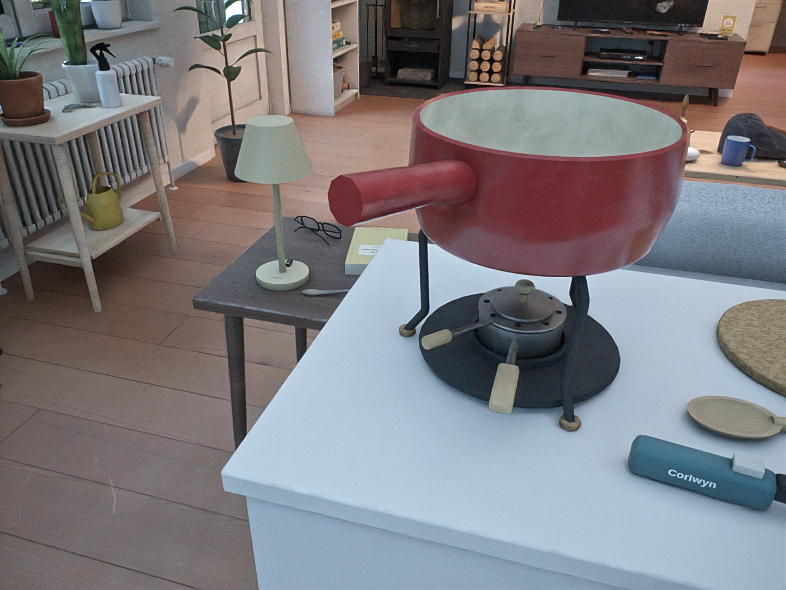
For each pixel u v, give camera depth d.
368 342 0.649
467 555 0.478
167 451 1.688
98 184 2.608
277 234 1.293
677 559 0.430
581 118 0.612
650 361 0.626
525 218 0.451
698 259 0.973
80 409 1.829
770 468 0.504
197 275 2.535
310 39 4.441
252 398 1.882
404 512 0.461
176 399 1.873
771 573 0.421
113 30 2.827
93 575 1.365
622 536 0.445
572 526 0.452
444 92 5.377
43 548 1.422
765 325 0.664
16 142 2.327
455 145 0.459
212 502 1.542
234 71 3.391
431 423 0.544
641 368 0.616
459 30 5.719
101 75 2.192
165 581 1.355
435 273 0.780
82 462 1.650
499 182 0.447
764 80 6.014
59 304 2.329
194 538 1.451
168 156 3.214
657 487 0.485
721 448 0.522
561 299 0.729
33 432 1.744
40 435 1.735
